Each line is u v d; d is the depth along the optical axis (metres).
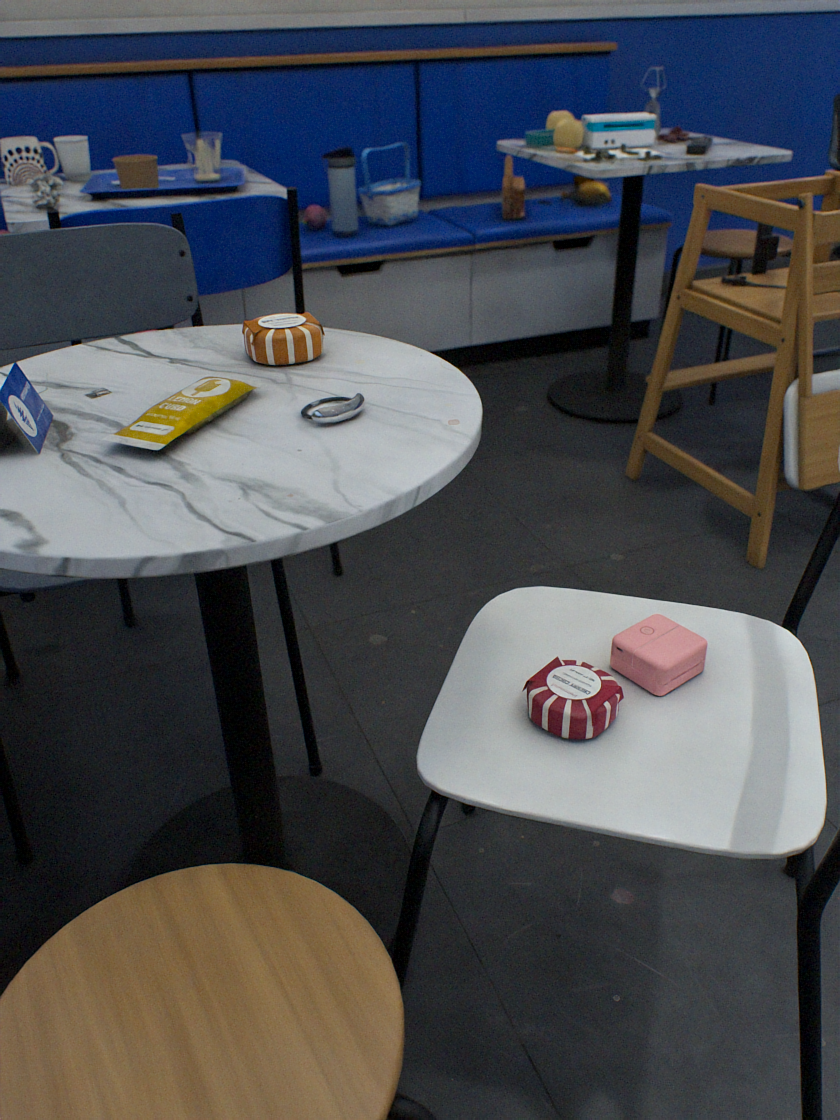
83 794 1.522
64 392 1.024
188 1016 0.698
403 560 2.137
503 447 2.662
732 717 0.974
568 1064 1.122
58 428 0.937
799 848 0.820
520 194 3.038
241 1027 0.689
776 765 0.911
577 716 0.925
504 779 0.898
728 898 1.323
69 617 1.964
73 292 1.480
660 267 3.302
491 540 2.208
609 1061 1.124
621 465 2.545
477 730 0.965
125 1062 0.668
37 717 1.690
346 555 2.161
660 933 1.276
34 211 1.936
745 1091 1.091
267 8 2.918
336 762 1.575
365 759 1.580
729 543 2.174
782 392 1.928
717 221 3.902
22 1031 0.689
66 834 1.450
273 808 1.250
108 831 1.453
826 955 1.242
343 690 1.739
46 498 0.804
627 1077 1.107
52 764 1.584
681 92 3.569
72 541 0.738
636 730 0.959
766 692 1.007
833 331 3.506
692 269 2.140
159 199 2.027
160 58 2.874
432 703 1.702
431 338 3.100
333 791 1.487
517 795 0.878
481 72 3.171
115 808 1.495
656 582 2.036
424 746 0.958
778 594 1.986
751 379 3.089
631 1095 1.089
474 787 0.888
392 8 3.052
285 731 1.644
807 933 0.796
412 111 3.149
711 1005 1.184
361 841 1.392
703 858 1.385
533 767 0.913
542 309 3.204
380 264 3.410
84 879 1.374
